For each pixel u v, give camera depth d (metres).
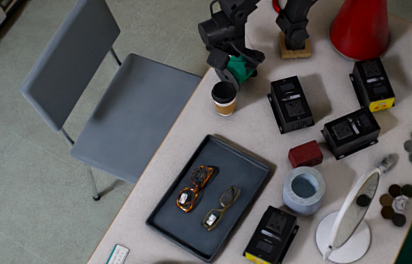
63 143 2.518
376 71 1.608
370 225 1.485
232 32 1.482
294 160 1.531
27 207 2.403
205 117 1.667
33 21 2.834
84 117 2.564
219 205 1.544
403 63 1.683
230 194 1.554
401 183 1.525
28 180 2.457
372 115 1.551
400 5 2.669
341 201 1.521
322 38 1.746
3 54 2.765
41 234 2.346
